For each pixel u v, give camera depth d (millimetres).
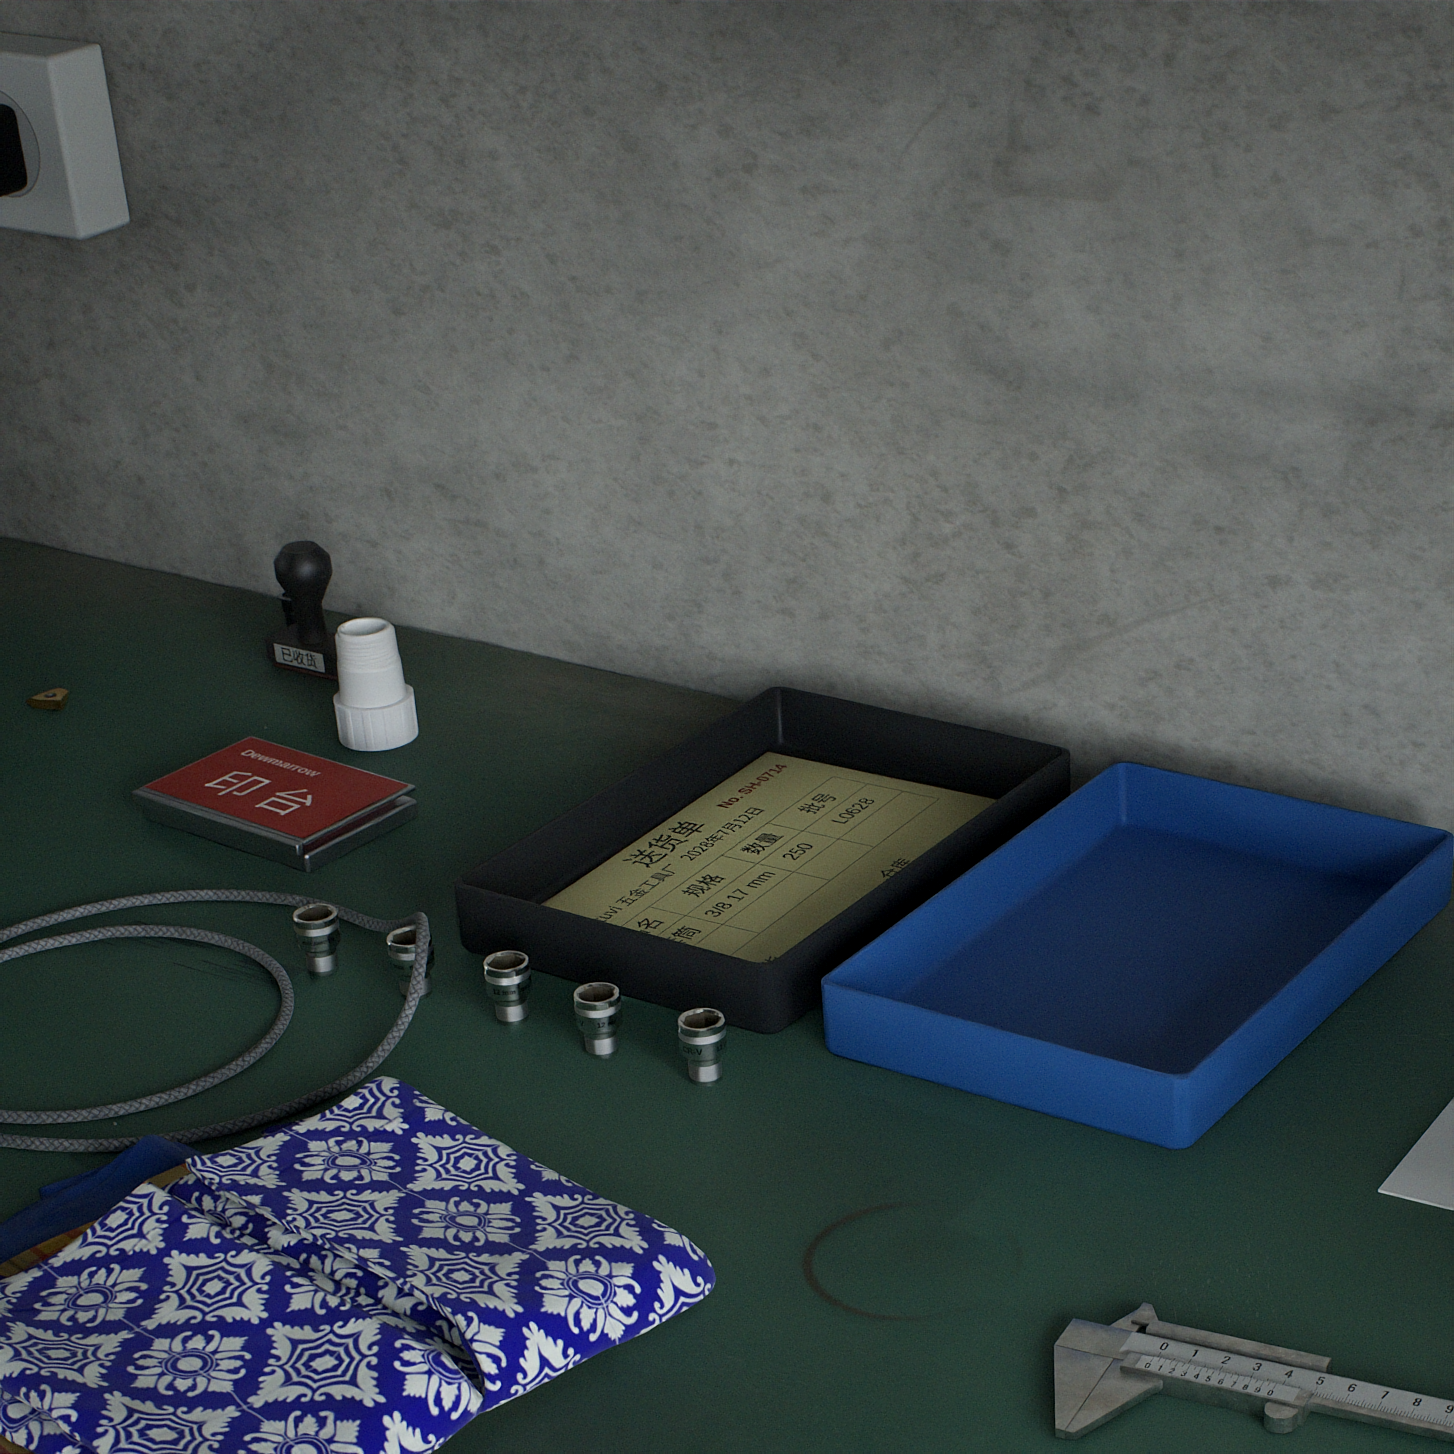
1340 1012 1160
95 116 1466
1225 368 1225
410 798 1333
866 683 1395
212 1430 911
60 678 1487
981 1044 1104
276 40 1407
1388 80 1135
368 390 1475
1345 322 1188
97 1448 899
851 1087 1127
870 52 1245
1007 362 1278
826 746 1367
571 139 1344
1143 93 1190
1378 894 1234
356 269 1445
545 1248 998
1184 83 1179
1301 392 1212
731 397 1362
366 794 1323
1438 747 1252
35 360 1589
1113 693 1325
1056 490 1294
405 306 1439
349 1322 950
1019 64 1212
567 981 1205
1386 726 1261
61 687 1478
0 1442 928
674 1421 958
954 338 1286
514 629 1496
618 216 1350
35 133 1462
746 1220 1054
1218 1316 995
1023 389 1280
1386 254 1167
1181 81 1179
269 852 1304
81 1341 950
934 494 1328
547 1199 1028
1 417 1623
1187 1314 996
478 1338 948
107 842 1329
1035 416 1282
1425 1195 1049
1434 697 1243
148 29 1445
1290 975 1180
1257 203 1185
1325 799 1292
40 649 1520
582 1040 1165
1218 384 1230
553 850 1262
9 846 1329
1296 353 1205
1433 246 1155
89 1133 1121
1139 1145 1085
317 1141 1052
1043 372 1271
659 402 1385
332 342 1474
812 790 1332
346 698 1392
